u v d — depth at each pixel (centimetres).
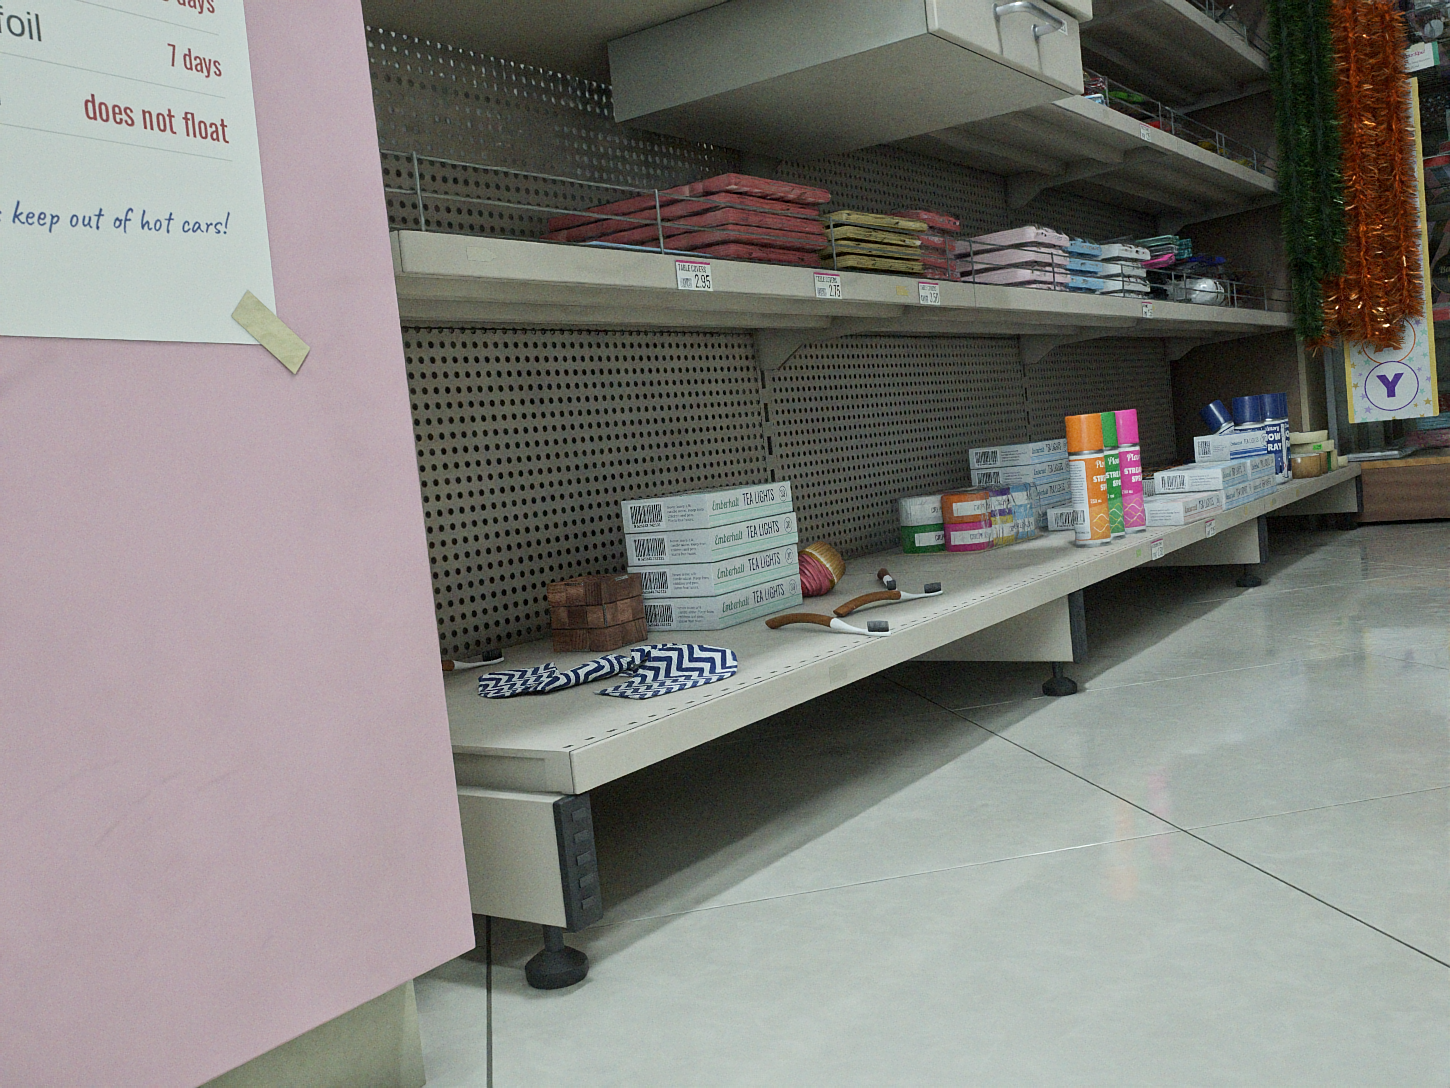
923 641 139.7
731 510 153.7
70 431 60.5
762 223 147.9
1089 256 243.2
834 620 139.0
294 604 69.9
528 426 159.2
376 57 142.6
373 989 73.0
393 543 75.5
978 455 245.5
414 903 75.6
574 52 158.1
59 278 60.4
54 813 59.2
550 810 95.0
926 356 245.6
